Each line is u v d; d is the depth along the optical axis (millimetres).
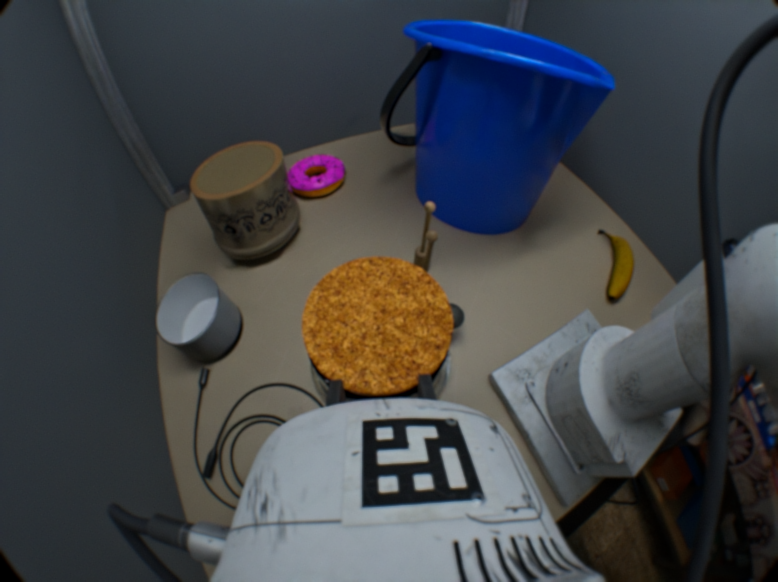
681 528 503
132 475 167
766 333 65
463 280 379
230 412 275
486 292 369
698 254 321
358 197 467
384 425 55
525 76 208
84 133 213
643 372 159
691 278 256
